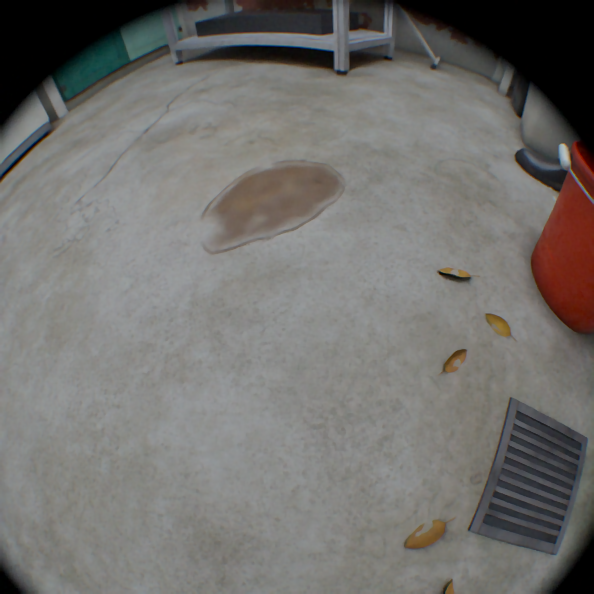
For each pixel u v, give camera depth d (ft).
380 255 1.553
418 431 1.197
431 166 1.870
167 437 1.263
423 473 1.127
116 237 1.789
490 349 1.305
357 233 1.622
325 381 1.315
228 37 2.898
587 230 0.868
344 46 2.349
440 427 1.193
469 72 3.202
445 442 1.166
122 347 1.454
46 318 1.590
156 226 1.780
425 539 1.005
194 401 1.320
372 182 1.799
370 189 1.770
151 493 1.167
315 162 1.917
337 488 1.139
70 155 2.568
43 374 1.434
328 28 2.462
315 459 1.192
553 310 1.342
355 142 2.015
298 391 1.307
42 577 0.960
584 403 1.126
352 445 1.201
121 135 2.517
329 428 1.236
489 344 1.316
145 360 1.415
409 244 1.574
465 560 0.946
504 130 2.217
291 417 1.266
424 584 0.931
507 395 1.210
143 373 1.390
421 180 1.800
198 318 1.481
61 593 0.933
